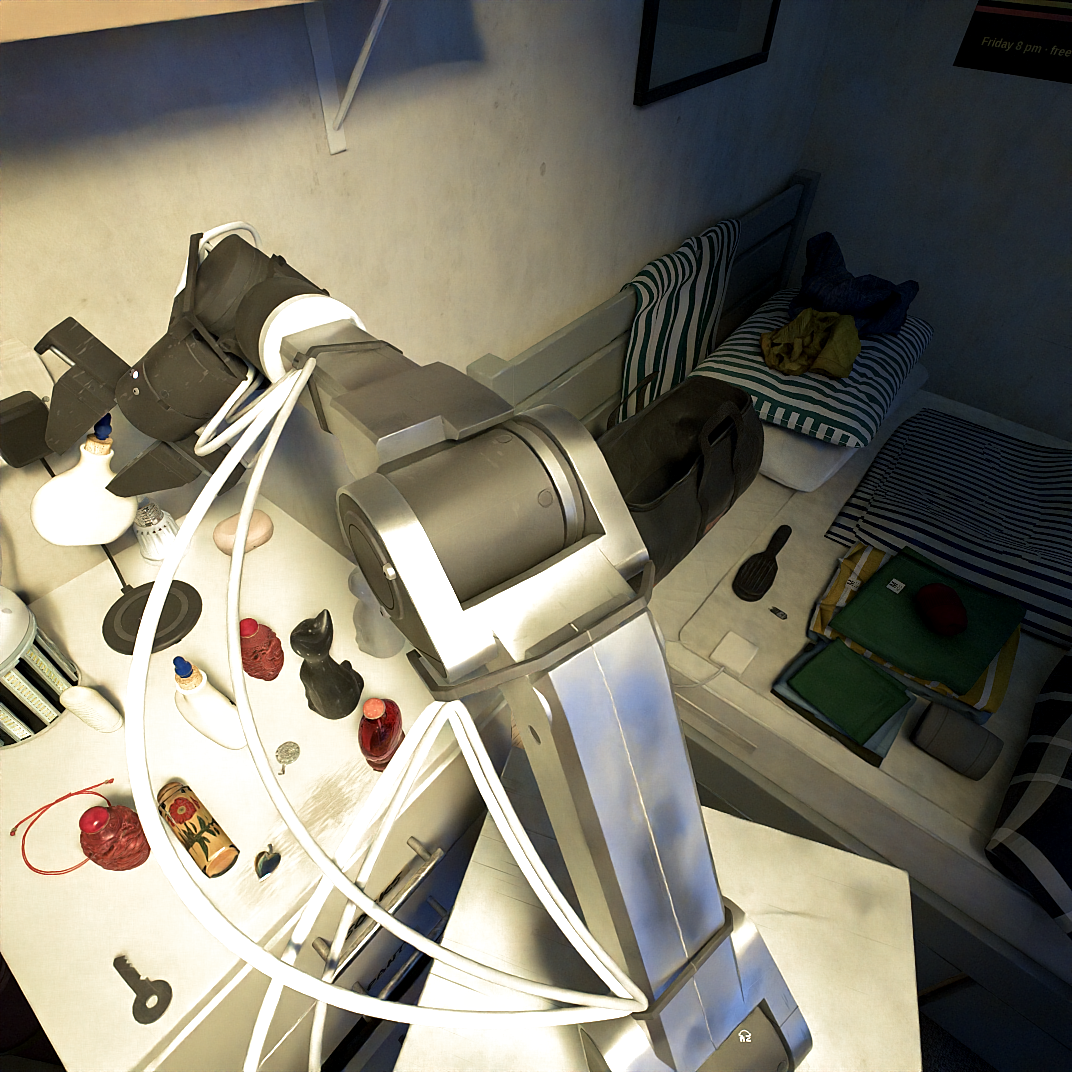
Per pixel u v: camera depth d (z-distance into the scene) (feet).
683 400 4.701
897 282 5.661
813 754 3.467
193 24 1.832
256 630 1.838
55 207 1.787
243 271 1.228
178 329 1.310
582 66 3.082
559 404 4.053
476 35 2.556
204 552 2.360
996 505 4.690
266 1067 1.923
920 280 5.540
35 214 1.760
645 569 0.813
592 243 3.830
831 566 4.284
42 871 1.618
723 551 4.387
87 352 1.460
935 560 4.211
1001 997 3.395
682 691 3.909
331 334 1.081
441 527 0.733
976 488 4.802
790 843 1.658
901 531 4.376
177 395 1.412
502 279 3.363
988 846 2.926
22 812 1.719
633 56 3.328
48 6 1.184
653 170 3.961
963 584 3.929
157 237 2.019
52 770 1.798
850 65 5.047
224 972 1.482
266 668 1.902
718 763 3.918
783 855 1.637
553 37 2.862
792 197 5.409
